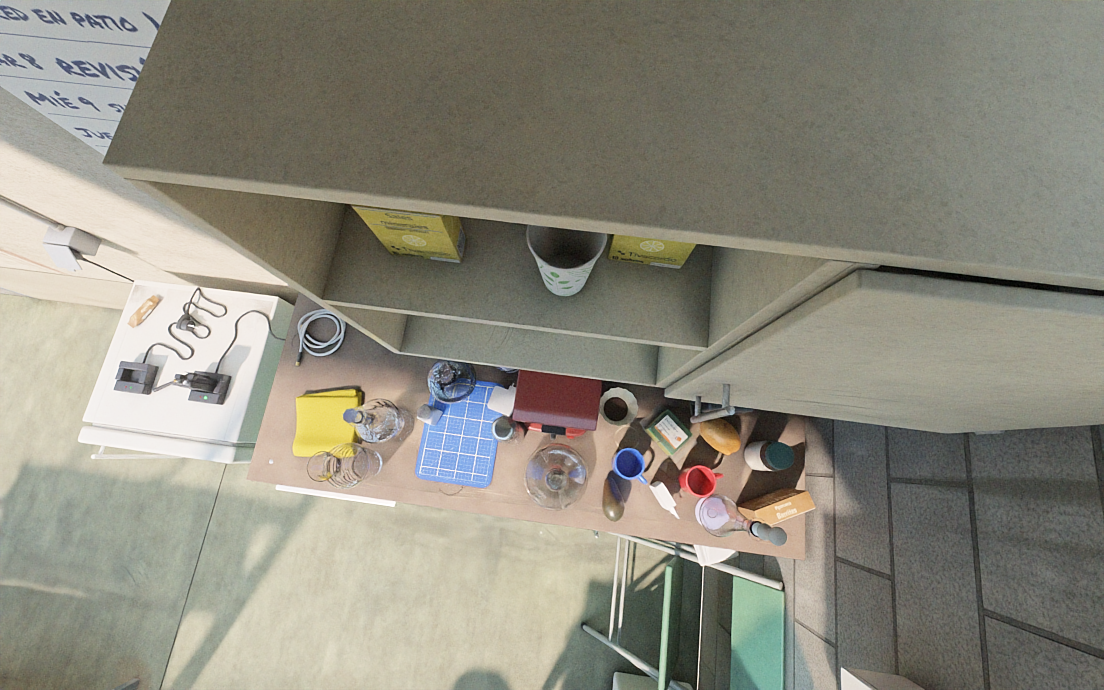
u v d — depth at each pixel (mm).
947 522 828
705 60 312
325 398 1323
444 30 321
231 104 308
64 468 2185
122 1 507
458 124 302
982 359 389
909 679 867
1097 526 601
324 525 2109
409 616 2012
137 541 2102
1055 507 654
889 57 311
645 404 1331
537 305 545
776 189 288
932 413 638
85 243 1312
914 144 294
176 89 312
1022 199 284
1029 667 662
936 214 282
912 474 922
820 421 1272
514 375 1356
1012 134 295
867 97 303
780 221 282
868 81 306
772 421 1314
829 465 1205
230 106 308
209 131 303
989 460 763
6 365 2313
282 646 1990
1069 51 310
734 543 1237
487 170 293
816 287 334
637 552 2065
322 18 325
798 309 365
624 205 286
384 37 320
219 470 2174
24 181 1039
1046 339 328
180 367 1436
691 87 307
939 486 855
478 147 298
